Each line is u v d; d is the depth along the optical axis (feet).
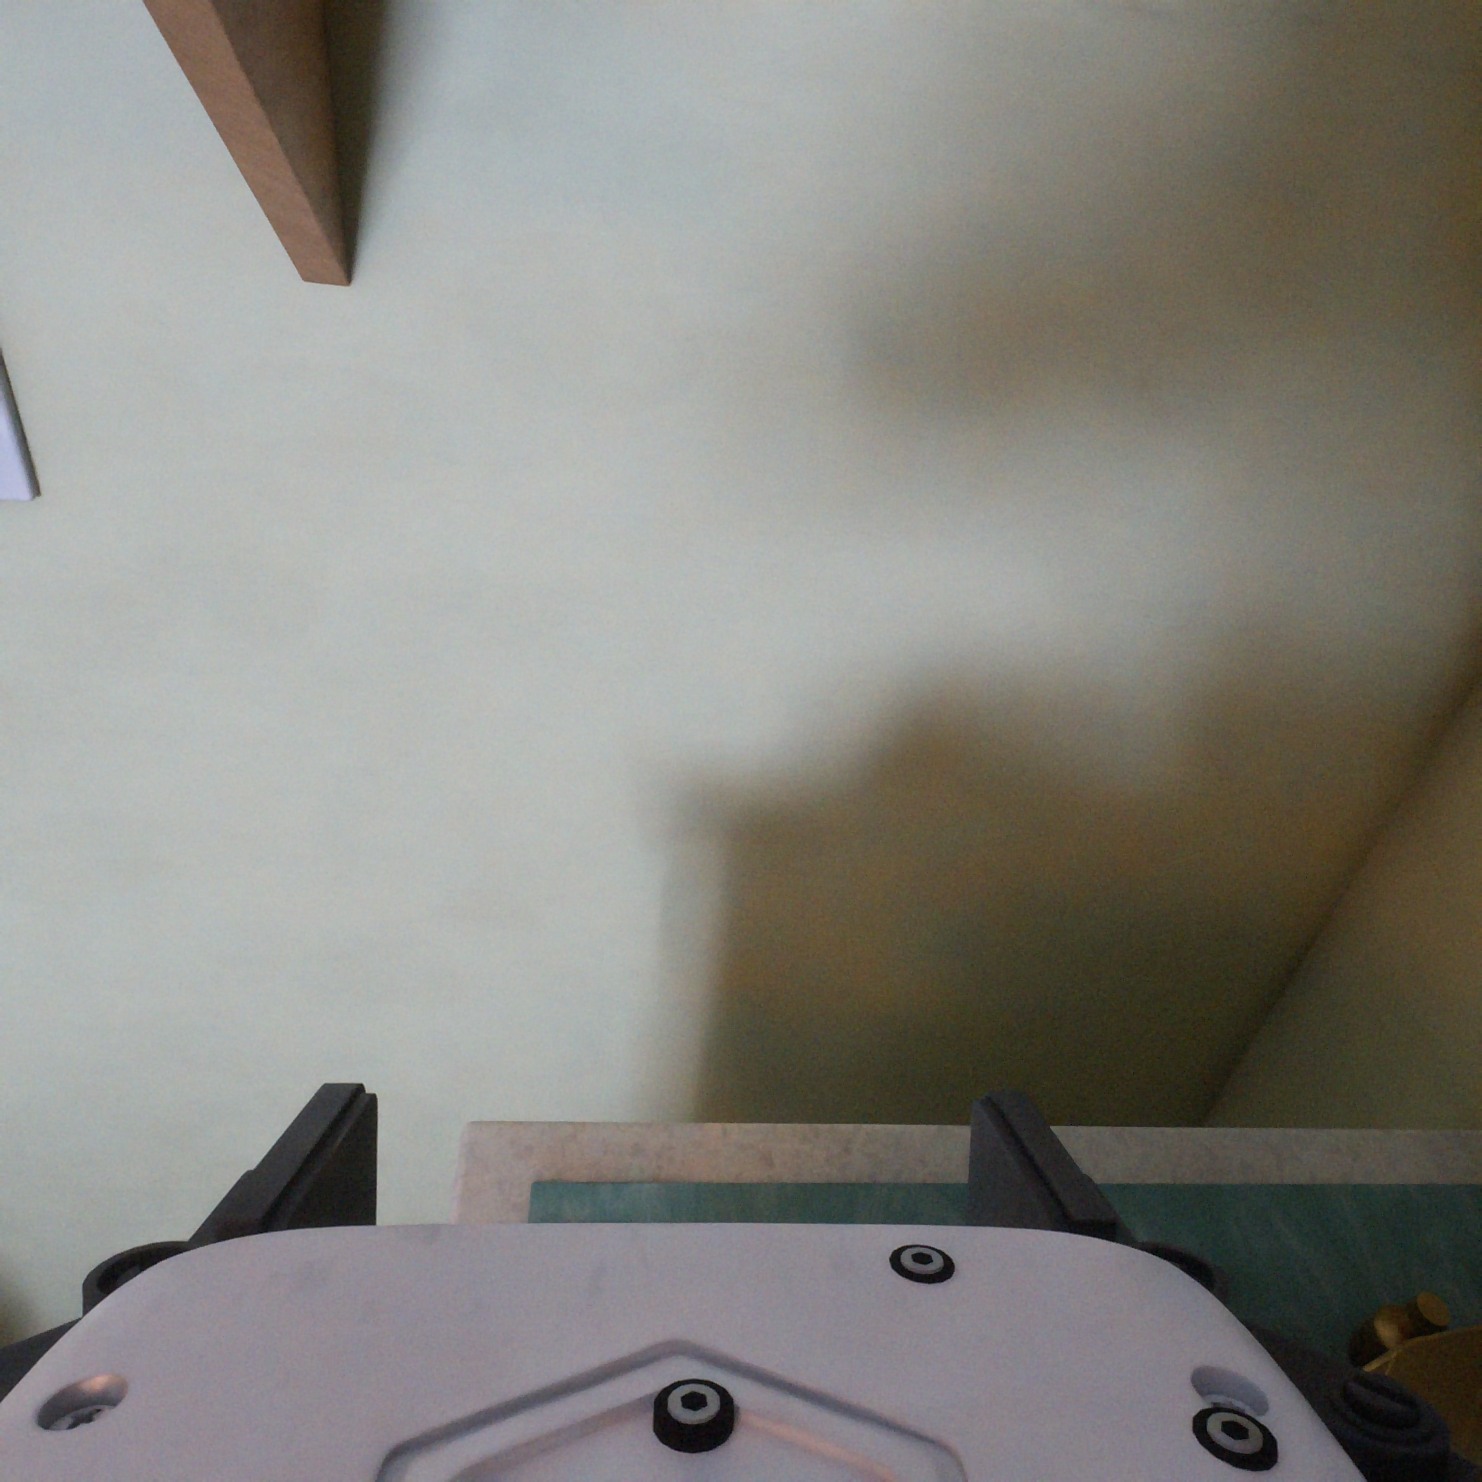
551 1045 2.382
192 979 2.174
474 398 1.523
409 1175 2.636
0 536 1.591
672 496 1.633
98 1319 0.284
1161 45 1.328
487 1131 1.220
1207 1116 2.738
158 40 1.249
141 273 1.395
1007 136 1.376
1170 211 1.444
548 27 1.270
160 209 1.353
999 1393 0.264
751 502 1.649
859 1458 0.241
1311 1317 1.169
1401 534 1.769
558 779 1.940
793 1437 0.248
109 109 1.286
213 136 1.310
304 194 1.207
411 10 1.251
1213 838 2.155
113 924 2.068
